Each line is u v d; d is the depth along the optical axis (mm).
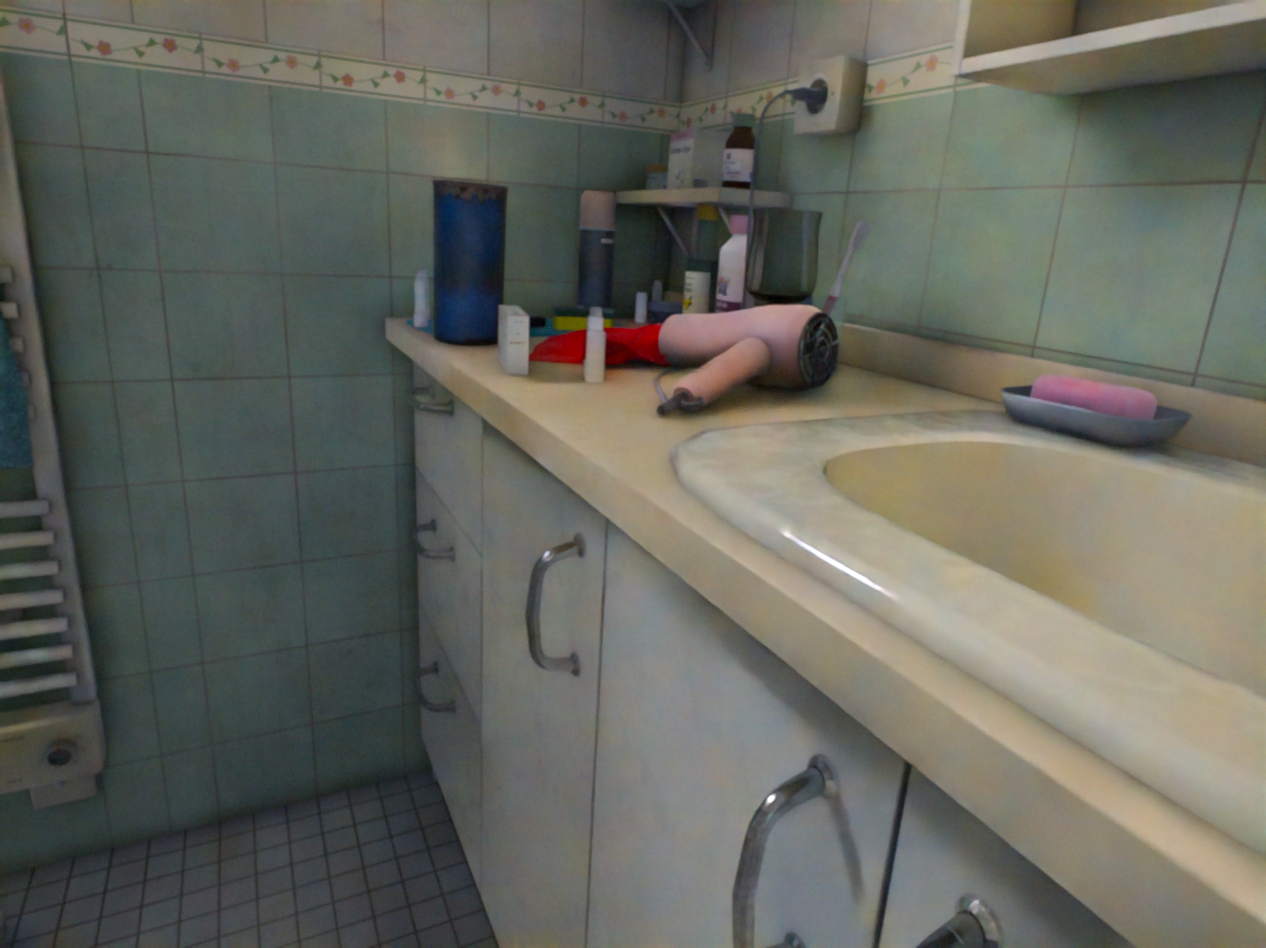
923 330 890
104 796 1208
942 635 290
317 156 1099
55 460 1006
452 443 1022
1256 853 203
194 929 1105
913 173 886
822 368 764
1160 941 204
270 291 1119
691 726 501
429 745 1335
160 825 1259
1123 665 265
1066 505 569
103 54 965
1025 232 767
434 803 1371
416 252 1193
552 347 970
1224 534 492
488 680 949
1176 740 226
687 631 496
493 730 945
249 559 1208
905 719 279
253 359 1134
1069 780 227
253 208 1082
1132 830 209
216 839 1265
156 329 1070
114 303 1041
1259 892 190
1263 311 594
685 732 508
